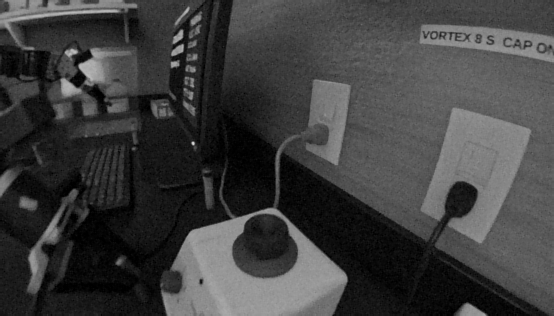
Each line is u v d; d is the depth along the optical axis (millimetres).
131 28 1003
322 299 153
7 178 96
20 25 601
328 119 338
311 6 335
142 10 999
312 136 328
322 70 340
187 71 387
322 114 347
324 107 341
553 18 93
